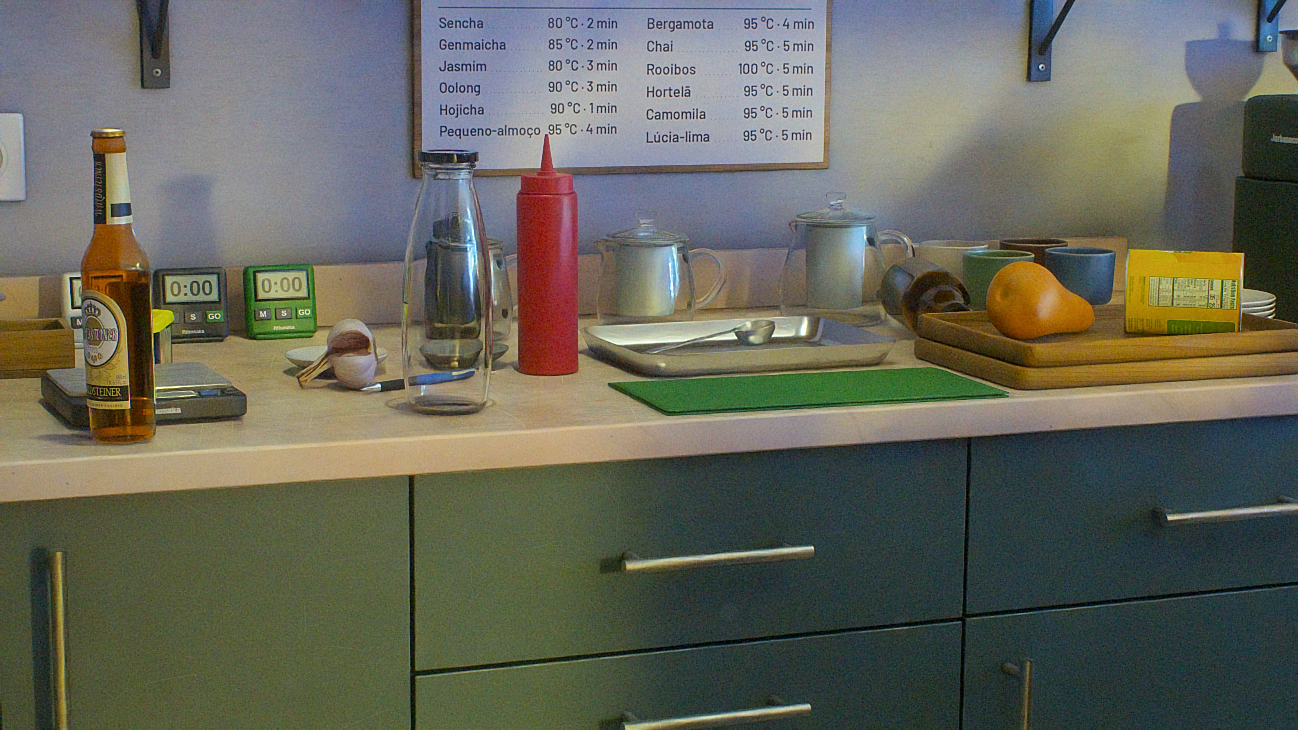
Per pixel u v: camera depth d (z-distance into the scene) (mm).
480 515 1845
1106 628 2072
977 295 2426
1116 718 2090
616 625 1901
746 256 2507
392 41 2357
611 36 2432
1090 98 2655
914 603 1998
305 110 2335
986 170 2621
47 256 2266
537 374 2073
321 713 1822
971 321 2206
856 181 2565
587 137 2439
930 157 2593
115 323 1729
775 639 1957
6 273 2255
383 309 2372
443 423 1847
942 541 1999
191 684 1782
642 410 1911
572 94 2426
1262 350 2100
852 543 1968
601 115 2441
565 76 2421
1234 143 2733
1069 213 2667
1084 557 2053
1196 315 2123
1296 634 2148
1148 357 2055
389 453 1788
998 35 2601
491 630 1863
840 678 1983
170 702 1778
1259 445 2102
